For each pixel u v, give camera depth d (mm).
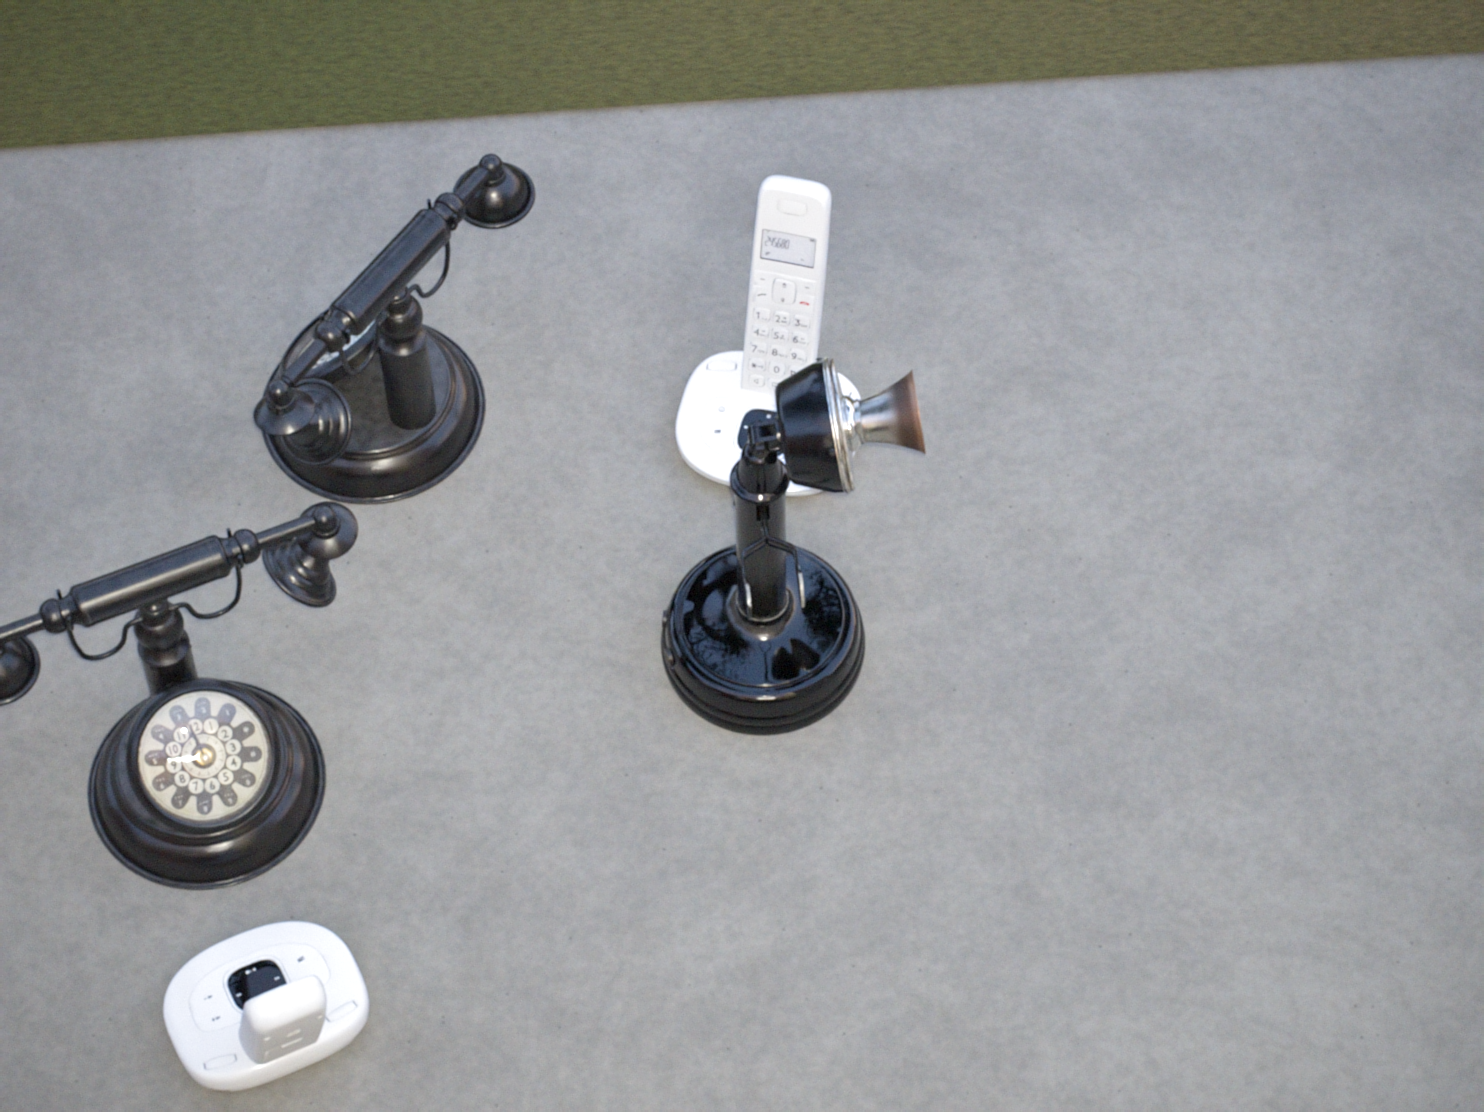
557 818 2635
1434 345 2828
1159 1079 2528
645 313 2853
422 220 2642
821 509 2762
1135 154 2923
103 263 2884
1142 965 2571
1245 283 2859
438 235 2643
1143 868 2609
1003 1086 2527
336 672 2698
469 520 2761
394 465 2760
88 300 2867
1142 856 2614
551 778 2652
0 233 2900
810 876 2610
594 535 2753
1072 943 2580
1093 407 2804
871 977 2570
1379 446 2783
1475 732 2659
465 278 2872
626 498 2769
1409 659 2690
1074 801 2636
